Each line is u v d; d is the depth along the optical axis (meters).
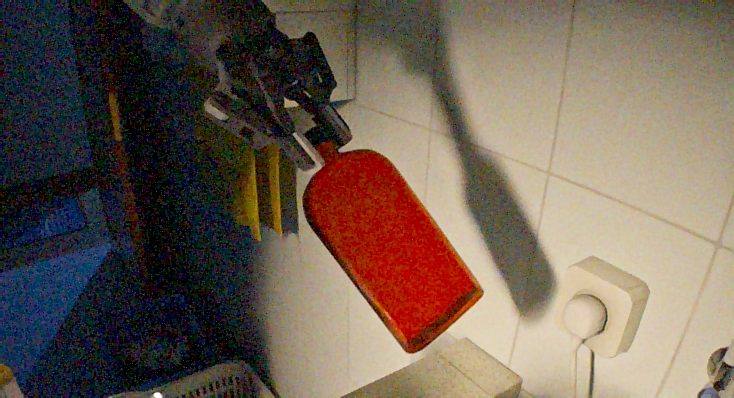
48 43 3.351
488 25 0.556
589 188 0.512
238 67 0.394
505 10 0.530
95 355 2.059
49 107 3.560
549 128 0.533
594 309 0.483
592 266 0.509
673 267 0.454
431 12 0.623
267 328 1.505
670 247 0.452
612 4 0.426
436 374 0.678
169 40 0.954
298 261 1.181
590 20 0.451
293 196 1.109
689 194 0.421
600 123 0.479
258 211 1.138
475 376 0.674
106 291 2.493
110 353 1.715
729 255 0.403
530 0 0.499
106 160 2.019
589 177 0.508
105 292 2.484
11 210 3.390
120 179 1.767
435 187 0.718
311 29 0.717
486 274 0.681
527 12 0.508
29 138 3.563
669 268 0.458
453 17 0.596
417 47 0.664
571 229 0.546
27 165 3.637
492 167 0.619
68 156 3.808
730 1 0.336
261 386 1.580
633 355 0.517
